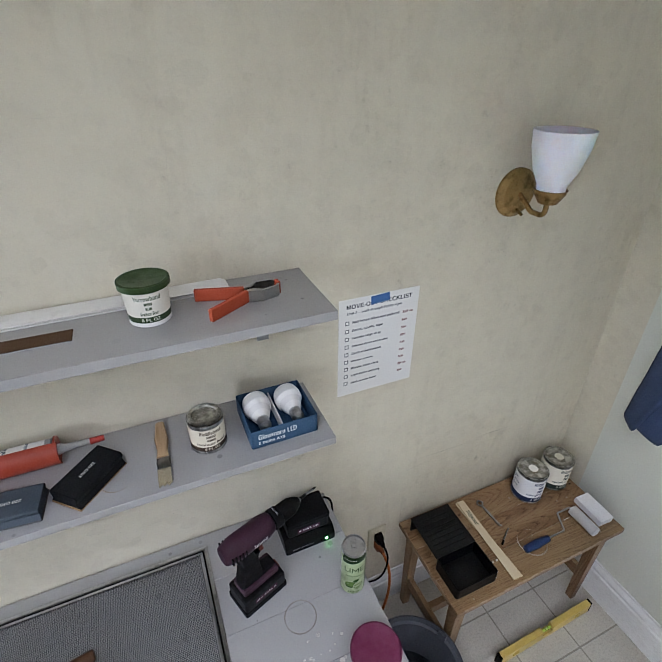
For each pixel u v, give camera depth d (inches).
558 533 59.69
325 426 38.01
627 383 58.68
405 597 68.73
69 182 27.81
